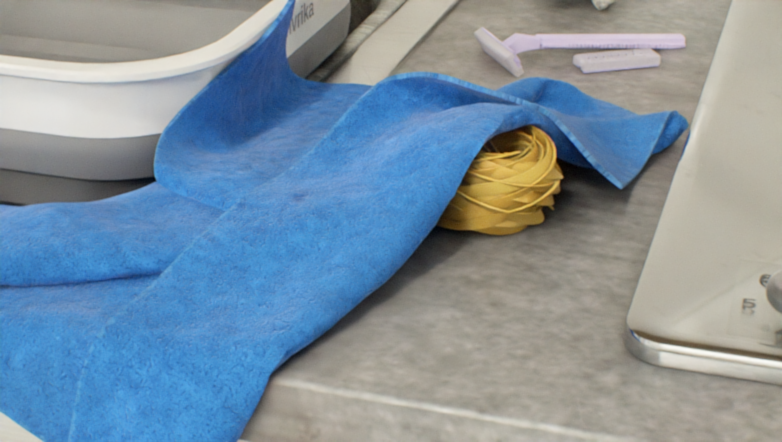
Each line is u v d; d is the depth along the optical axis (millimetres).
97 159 612
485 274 545
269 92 674
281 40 668
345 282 512
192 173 586
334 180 571
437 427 467
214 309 507
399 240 529
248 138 645
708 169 616
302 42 717
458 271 548
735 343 482
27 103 609
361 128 605
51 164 619
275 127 657
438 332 506
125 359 489
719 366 478
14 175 654
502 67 752
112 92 600
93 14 856
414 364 487
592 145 623
